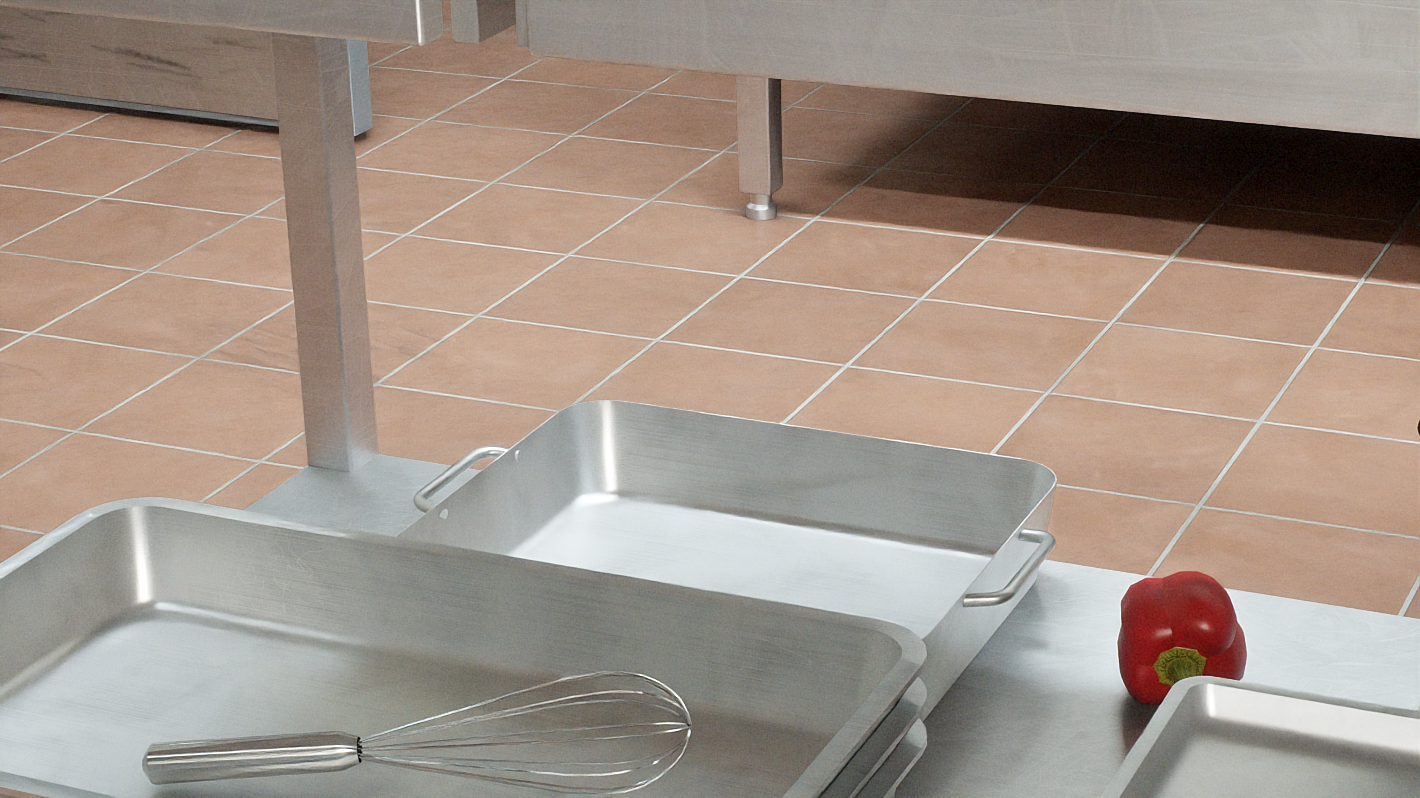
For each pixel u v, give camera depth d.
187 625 1.711
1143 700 1.678
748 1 1.043
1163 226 3.131
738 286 2.990
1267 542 2.374
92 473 2.578
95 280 3.065
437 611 1.655
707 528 1.936
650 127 3.536
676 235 3.149
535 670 1.635
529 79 3.755
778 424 1.928
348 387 2.030
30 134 3.585
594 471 1.982
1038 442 2.583
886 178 3.318
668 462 1.968
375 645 1.675
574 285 3.008
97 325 2.936
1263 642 1.765
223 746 1.514
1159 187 3.259
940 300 2.934
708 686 1.592
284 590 1.697
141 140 3.546
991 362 2.769
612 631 1.610
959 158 3.382
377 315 2.940
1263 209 3.175
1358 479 2.487
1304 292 2.926
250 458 2.600
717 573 1.870
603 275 3.034
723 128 3.523
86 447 2.635
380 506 1.994
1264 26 0.967
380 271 3.066
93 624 1.706
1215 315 2.871
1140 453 2.553
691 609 1.585
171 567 1.727
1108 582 1.849
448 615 1.653
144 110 3.632
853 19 1.028
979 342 2.820
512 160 3.425
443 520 1.826
